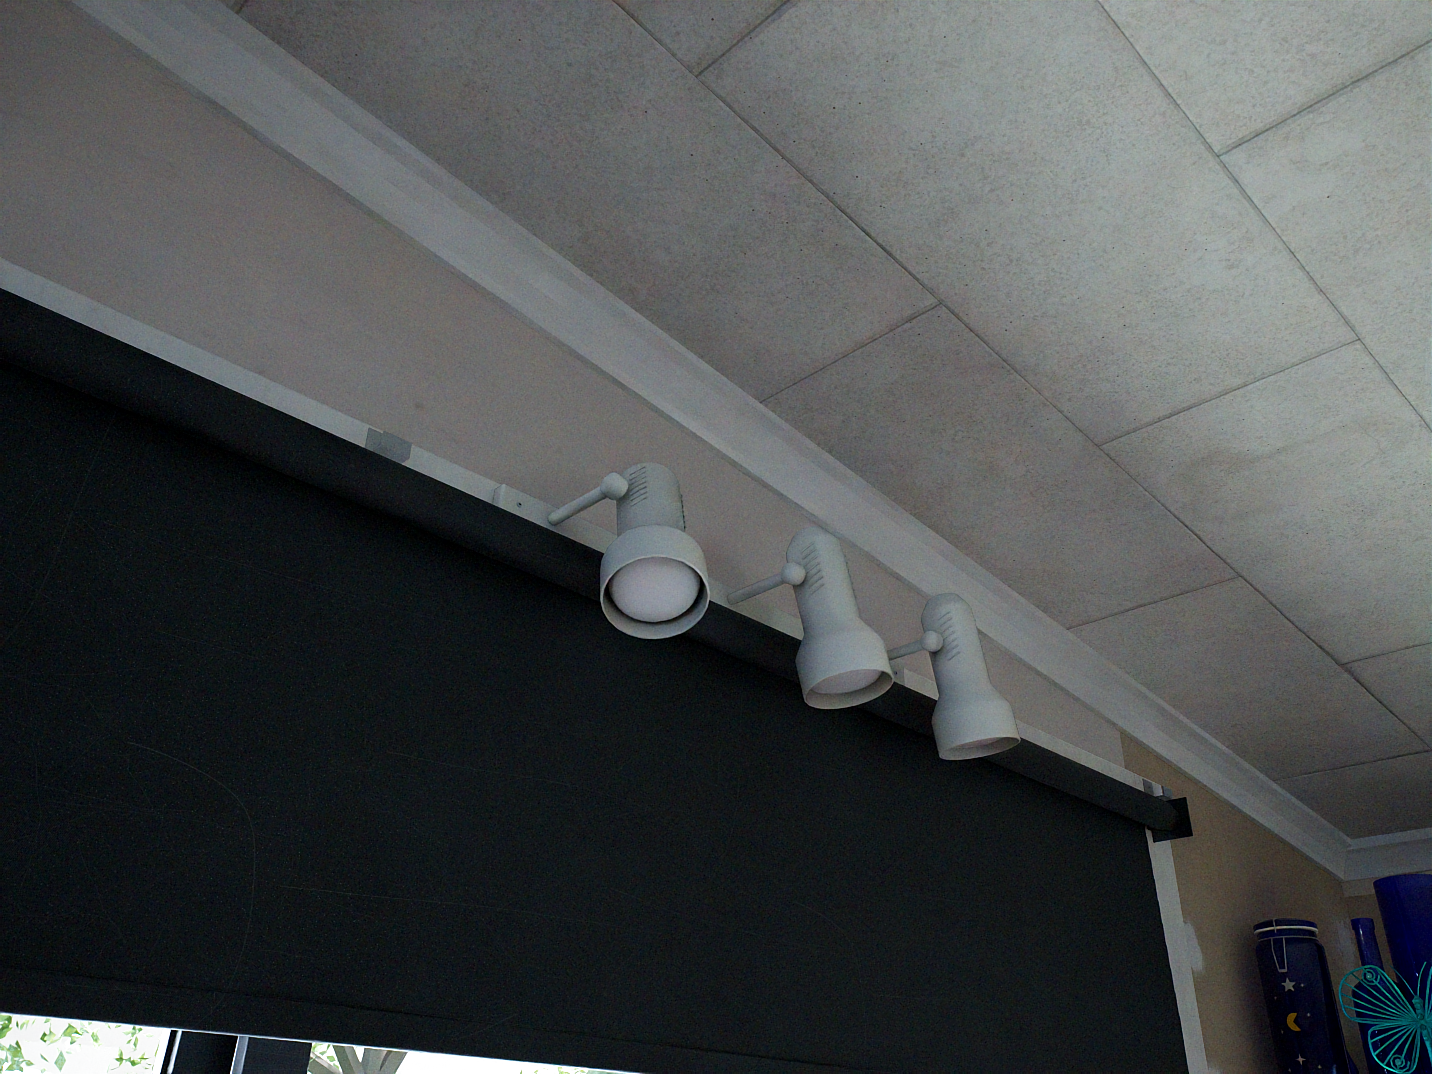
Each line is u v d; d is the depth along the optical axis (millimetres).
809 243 1218
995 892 1497
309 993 852
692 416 1402
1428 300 1198
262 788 877
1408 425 1352
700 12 1016
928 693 1556
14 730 776
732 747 1250
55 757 788
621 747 1140
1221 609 1713
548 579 1116
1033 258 1204
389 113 1138
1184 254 1180
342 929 884
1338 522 1515
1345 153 1067
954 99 1061
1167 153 1085
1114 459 1456
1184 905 1900
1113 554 1626
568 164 1166
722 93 1080
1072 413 1394
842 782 1359
